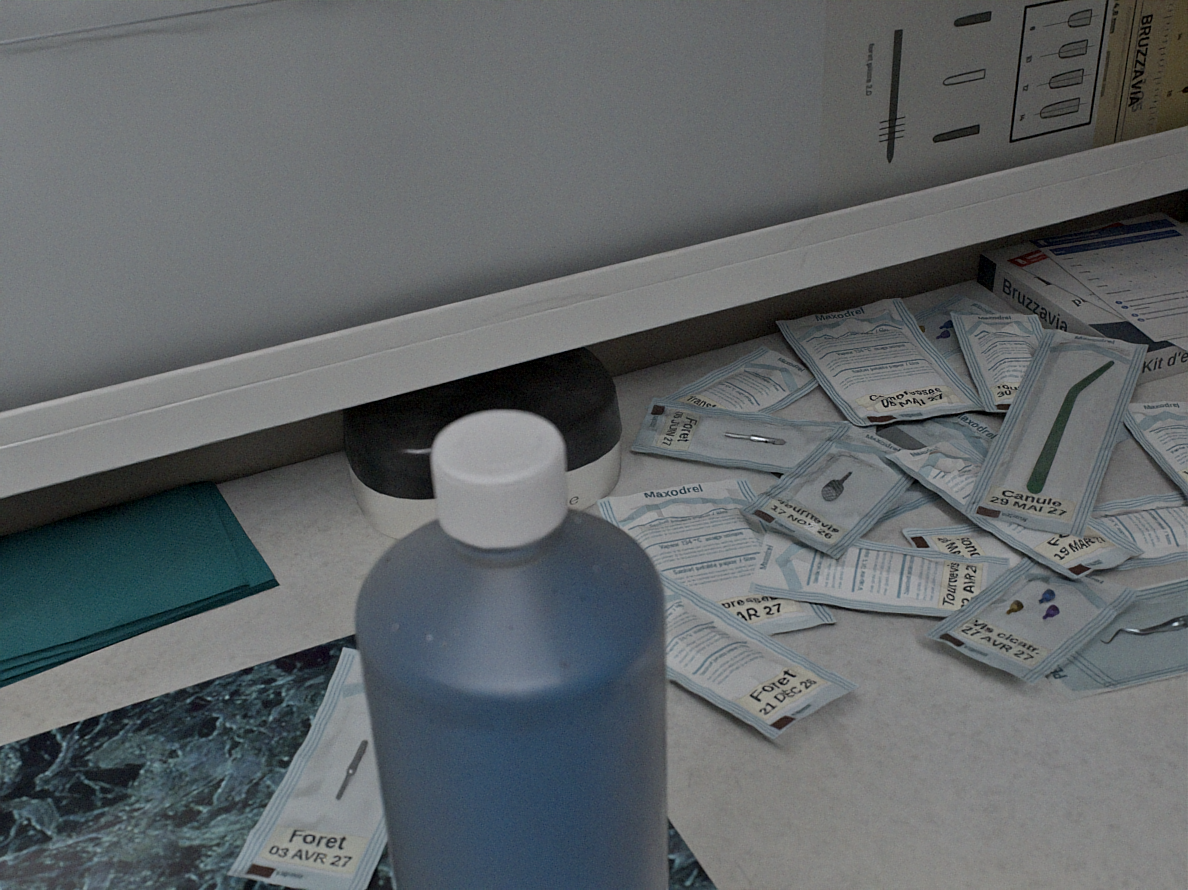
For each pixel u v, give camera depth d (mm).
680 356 926
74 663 695
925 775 617
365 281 675
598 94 680
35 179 588
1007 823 594
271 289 656
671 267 729
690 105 704
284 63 609
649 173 713
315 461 834
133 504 791
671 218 732
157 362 650
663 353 919
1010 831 591
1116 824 592
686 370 906
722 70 703
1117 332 884
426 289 691
